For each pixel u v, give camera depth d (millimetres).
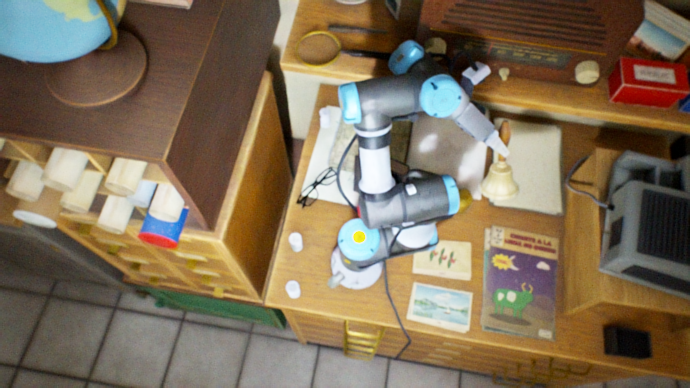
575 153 1414
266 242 1486
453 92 747
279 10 1240
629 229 991
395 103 755
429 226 985
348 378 1927
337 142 1393
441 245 1287
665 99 917
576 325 1211
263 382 1914
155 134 739
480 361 1586
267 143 1296
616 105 945
